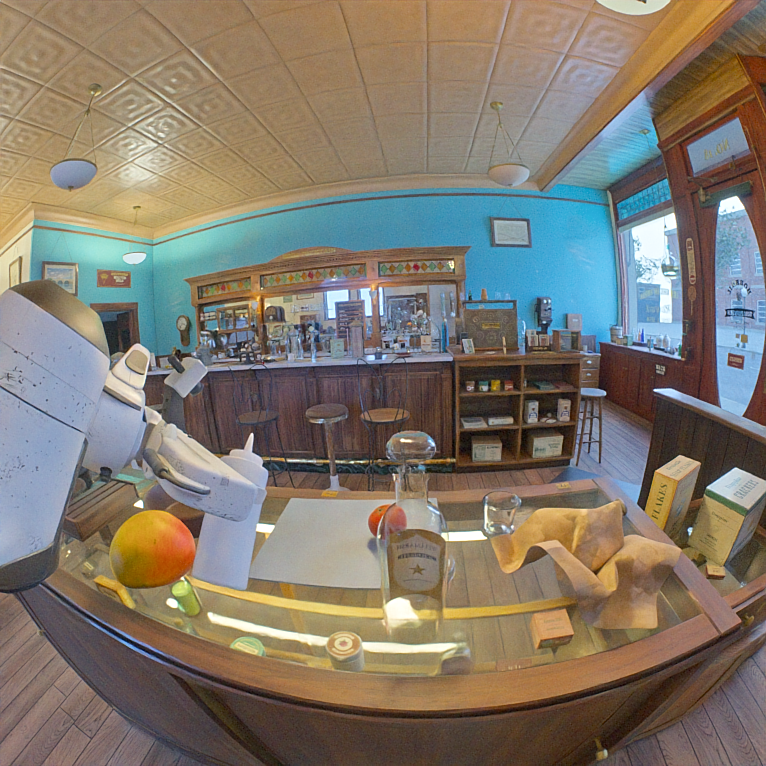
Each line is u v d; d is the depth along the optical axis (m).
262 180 4.461
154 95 1.783
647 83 1.471
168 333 6.017
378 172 4.694
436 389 2.892
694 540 0.526
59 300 0.115
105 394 0.199
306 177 4.620
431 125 3.227
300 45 1.690
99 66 1.091
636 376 3.976
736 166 1.283
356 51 1.858
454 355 2.781
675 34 0.803
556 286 5.113
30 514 0.089
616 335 4.738
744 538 0.420
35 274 2.931
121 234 4.716
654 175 3.197
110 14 0.658
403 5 1.313
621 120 2.180
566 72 1.867
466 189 4.963
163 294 5.871
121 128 2.048
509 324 2.952
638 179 3.615
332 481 2.656
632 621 0.254
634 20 0.913
